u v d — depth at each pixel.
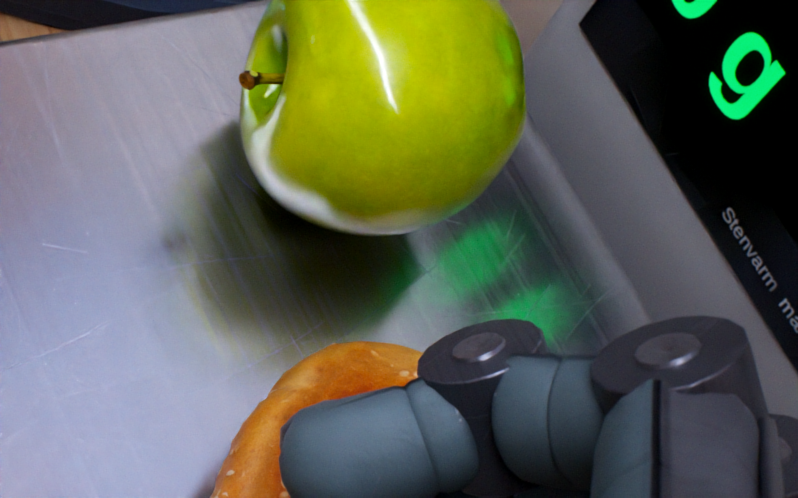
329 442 0.191
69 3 0.566
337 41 0.383
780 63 0.409
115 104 0.434
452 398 0.190
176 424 0.389
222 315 0.409
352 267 0.429
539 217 0.458
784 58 0.407
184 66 0.448
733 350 0.172
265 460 0.360
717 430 0.164
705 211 0.440
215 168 0.433
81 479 0.375
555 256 0.452
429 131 0.382
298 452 0.193
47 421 0.380
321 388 0.375
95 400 0.386
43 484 0.371
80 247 0.408
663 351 0.177
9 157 0.415
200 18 0.459
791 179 0.413
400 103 0.380
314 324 0.416
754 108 0.418
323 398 0.374
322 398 0.374
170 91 0.442
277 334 0.411
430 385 0.192
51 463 0.375
